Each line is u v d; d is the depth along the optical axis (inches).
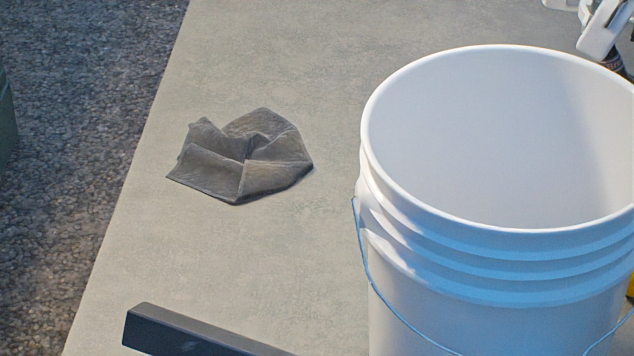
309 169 75.14
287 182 73.70
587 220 61.34
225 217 72.37
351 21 85.68
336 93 80.20
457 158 61.86
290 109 79.15
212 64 82.58
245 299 67.85
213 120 78.54
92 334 66.31
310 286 68.43
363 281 68.62
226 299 67.88
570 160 60.49
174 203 73.28
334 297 67.83
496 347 54.60
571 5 69.86
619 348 64.95
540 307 52.26
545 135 60.50
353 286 68.37
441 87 59.01
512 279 51.42
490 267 51.55
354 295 67.91
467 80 59.20
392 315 57.02
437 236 51.55
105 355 65.28
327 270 69.26
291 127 77.41
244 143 75.23
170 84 81.18
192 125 77.09
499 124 60.80
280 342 65.67
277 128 77.69
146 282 68.88
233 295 68.08
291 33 84.84
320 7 86.91
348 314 66.95
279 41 84.23
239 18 86.18
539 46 83.28
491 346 54.61
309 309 67.26
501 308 52.98
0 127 123.12
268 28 85.29
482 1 87.05
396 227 53.36
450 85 59.13
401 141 59.40
